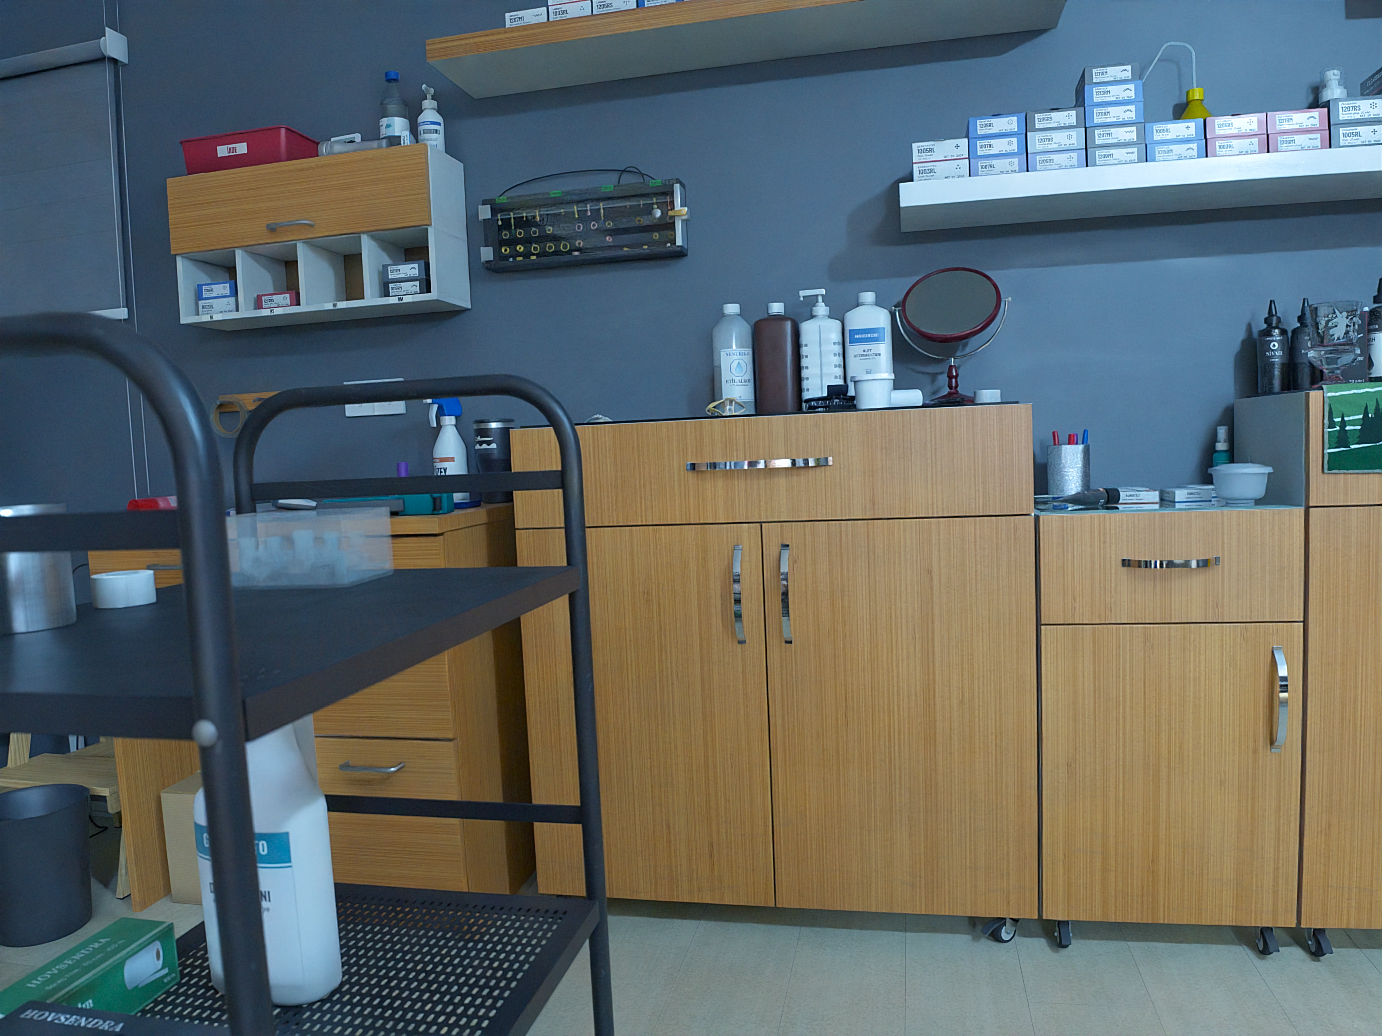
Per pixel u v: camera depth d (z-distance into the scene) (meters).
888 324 1.936
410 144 2.035
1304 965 1.594
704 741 1.793
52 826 1.856
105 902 2.044
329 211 2.087
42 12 2.418
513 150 2.182
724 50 1.984
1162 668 1.613
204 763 0.429
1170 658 1.609
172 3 2.335
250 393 2.359
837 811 1.751
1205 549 1.583
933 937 1.773
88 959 0.742
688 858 1.819
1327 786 1.572
